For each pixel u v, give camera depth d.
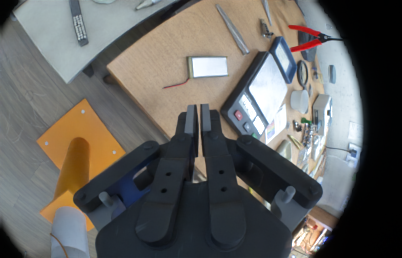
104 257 0.052
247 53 0.246
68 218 0.327
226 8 0.226
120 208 0.082
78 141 0.814
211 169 0.074
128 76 0.201
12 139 0.714
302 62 0.329
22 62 0.653
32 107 0.743
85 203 0.075
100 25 0.187
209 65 0.227
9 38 0.562
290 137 0.365
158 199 0.067
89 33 0.185
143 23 0.875
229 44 0.243
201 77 0.230
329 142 0.590
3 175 0.706
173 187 0.071
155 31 0.198
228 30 0.237
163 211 0.059
